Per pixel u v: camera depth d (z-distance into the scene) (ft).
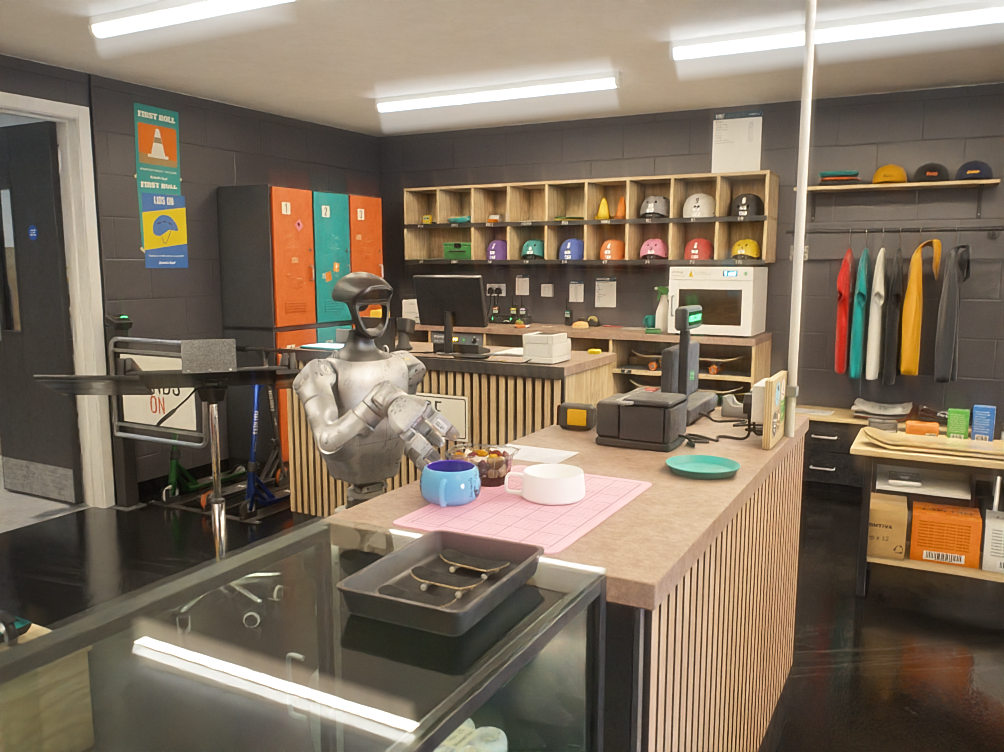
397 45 12.325
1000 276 15.187
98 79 14.286
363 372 6.118
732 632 5.299
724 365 17.258
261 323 16.574
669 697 4.044
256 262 16.436
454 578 3.270
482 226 18.959
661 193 17.942
